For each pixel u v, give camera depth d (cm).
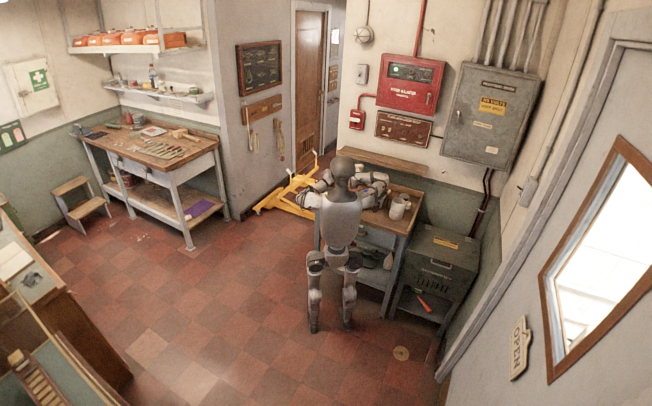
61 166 250.8
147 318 194.0
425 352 188.2
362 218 169.7
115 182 295.5
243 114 247.4
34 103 200.6
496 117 138.1
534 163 115.4
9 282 94.2
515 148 141.0
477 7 126.3
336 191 136.6
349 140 194.4
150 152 222.1
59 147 244.0
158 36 174.2
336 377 172.0
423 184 186.7
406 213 176.2
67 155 253.9
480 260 168.3
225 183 274.8
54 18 200.1
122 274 224.7
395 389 166.7
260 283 231.1
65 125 243.5
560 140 91.2
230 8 199.0
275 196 323.4
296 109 338.4
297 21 285.4
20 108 190.6
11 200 210.3
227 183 273.4
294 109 325.1
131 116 275.2
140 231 271.4
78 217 247.0
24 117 195.9
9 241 123.8
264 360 178.2
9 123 192.9
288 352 184.1
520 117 132.9
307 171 391.7
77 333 118.2
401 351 188.3
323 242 276.7
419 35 142.1
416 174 171.0
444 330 192.0
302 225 296.1
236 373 169.2
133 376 157.6
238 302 214.2
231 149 251.0
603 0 68.3
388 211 176.9
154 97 252.8
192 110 245.9
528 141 134.8
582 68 80.7
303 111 354.7
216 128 243.0
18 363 71.5
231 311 207.0
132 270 229.6
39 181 232.8
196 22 198.5
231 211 292.9
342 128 192.2
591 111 73.1
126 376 152.1
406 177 189.6
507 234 127.6
